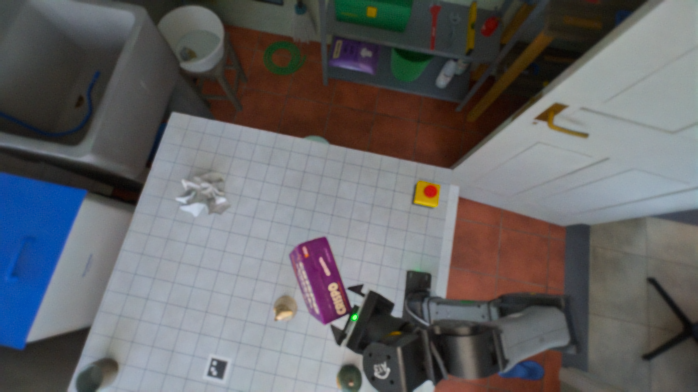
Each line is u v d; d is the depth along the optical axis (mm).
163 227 938
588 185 1311
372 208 965
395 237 946
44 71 1246
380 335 474
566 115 927
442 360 419
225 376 849
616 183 1229
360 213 961
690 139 874
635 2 1274
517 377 1690
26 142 1012
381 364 390
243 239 935
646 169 1089
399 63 1786
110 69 1415
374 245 939
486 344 393
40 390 984
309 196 970
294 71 2080
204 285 902
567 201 1528
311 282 584
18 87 1167
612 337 1748
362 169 994
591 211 1550
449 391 1667
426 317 738
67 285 997
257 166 988
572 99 858
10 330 897
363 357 409
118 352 857
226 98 1870
